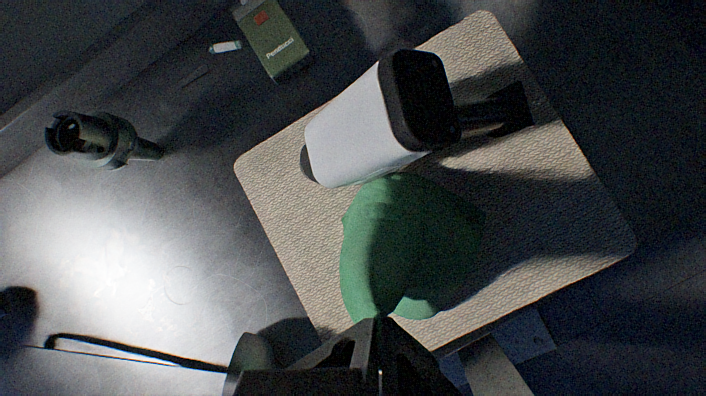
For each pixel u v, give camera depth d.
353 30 0.400
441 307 0.340
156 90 0.441
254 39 0.392
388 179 0.341
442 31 0.378
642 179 0.345
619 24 0.352
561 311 1.171
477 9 0.377
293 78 0.410
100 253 0.449
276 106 0.413
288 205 0.403
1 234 0.477
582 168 0.350
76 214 0.457
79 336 0.451
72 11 0.350
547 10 0.364
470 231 0.333
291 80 0.411
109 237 0.447
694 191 0.337
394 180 0.337
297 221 0.400
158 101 0.441
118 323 0.441
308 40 0.409
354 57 0.399
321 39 0.406
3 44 0.342
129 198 0.444
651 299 1.127
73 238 0.456
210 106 0.428
